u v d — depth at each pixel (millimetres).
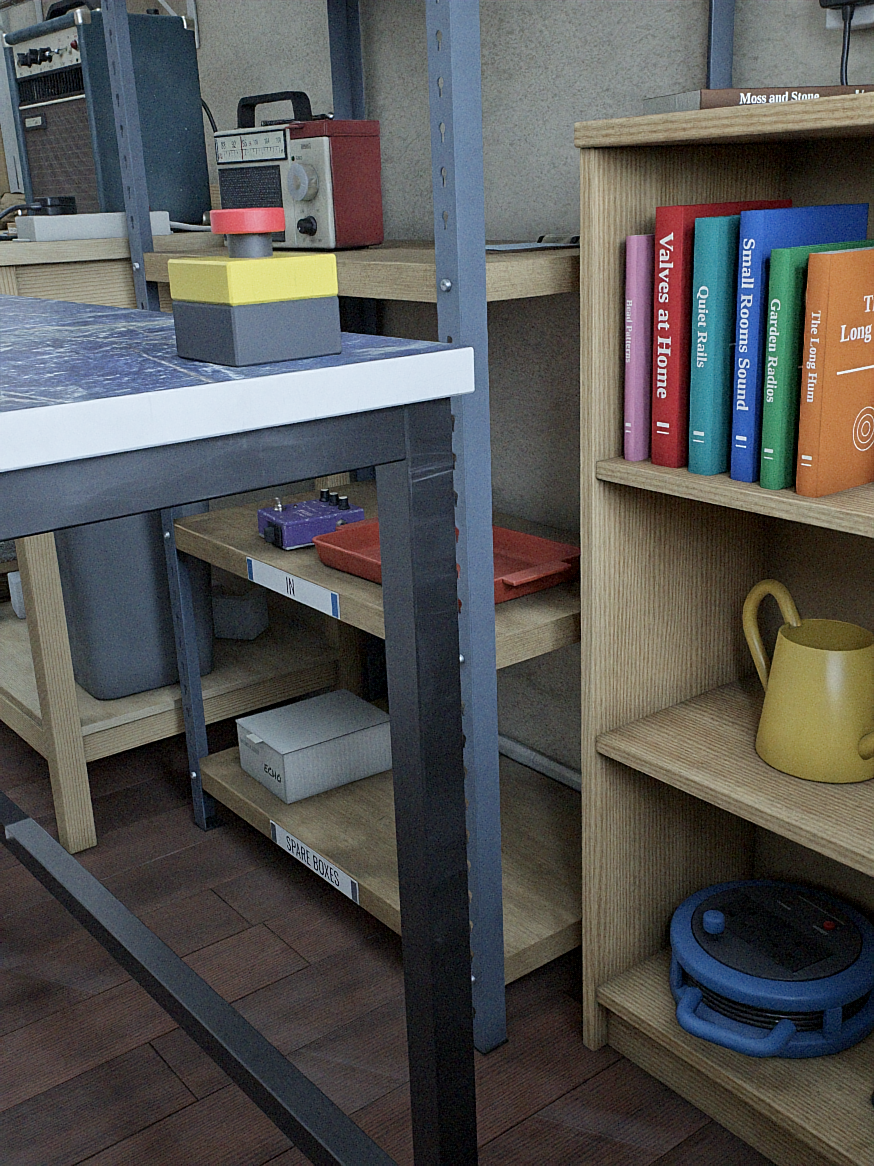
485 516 1230
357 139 1484
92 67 1742
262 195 1575
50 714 1807
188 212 1875
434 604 734
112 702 1929
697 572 1333
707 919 1314
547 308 1635
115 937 1286
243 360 646
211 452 617
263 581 1591
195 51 1828
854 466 1050
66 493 573
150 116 1807
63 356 723
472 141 1120
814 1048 1256
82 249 1665
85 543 1836
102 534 1845
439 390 688
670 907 1439
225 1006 1167
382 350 695
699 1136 1281
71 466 572
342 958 1598
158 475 601
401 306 1891
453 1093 842
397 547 725
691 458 1128
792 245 1049
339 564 1518
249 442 629
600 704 1283
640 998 1363
